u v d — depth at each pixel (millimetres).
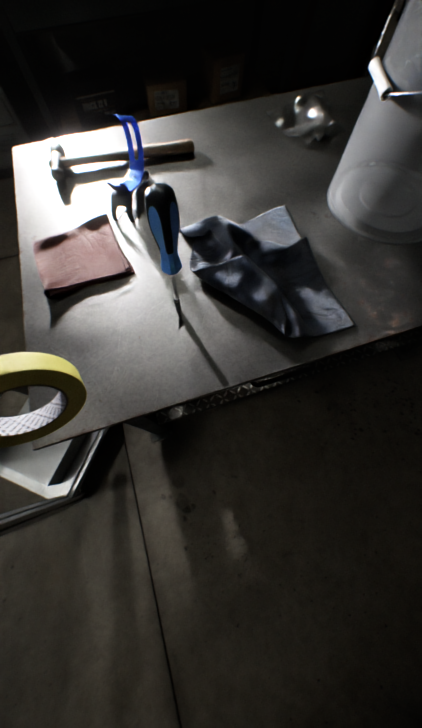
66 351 433
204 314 456
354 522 1065
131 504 1102
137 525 1073
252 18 1854
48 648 935
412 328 440
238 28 1877
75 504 1043
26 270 498
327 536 1049
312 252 504
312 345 430
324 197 560
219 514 1083
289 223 530
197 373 415
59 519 1085
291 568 1011
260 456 1165
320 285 472
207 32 1848
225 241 450
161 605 975
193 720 863
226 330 443
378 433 1195
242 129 656
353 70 2089
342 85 726
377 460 1152
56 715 872
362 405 1243
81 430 385
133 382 411
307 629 944
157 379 412
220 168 601
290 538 1048
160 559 1028
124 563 1025
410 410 1231
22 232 535
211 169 600
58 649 933
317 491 1110
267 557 1026
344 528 1058
